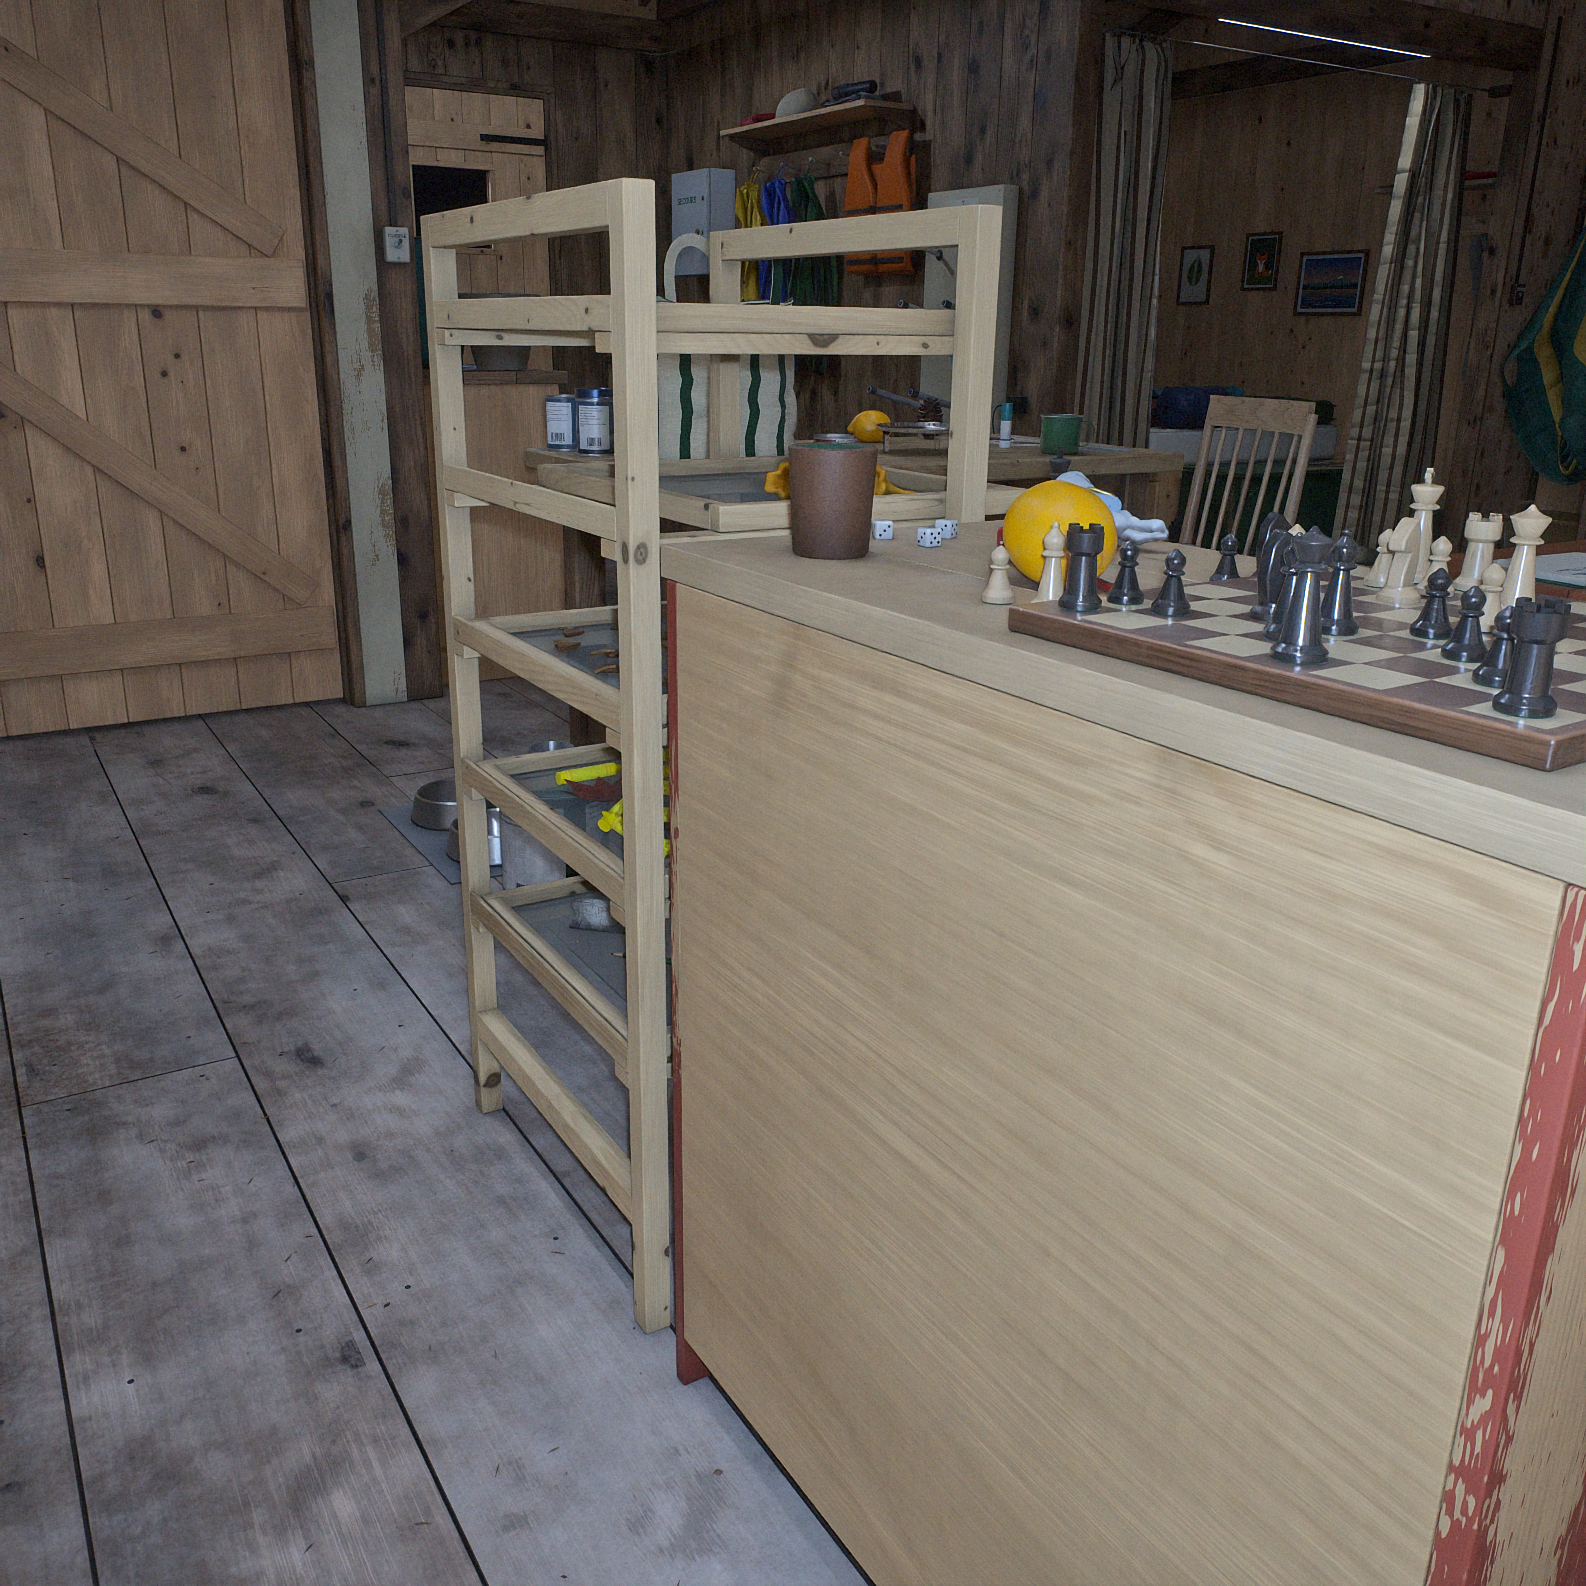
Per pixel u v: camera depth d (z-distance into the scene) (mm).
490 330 1585
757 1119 1183
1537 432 6316
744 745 1103
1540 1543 669
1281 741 653
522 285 6813
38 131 3236
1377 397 5995
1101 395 5127
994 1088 887
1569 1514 679
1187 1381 773
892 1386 1055
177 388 3532
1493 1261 597
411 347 3722
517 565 4190
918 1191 982
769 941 1117
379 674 3920
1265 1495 735
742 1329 1274
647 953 1357
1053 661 780
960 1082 918
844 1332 1107
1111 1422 836
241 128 3449
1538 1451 638
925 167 5310
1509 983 572
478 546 4112
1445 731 623
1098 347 5081
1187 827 711
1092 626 795
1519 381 6250
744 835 1126
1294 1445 712
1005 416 3107
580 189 1207
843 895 1009
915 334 1369
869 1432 1096
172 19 3312
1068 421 2945
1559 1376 627
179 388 3534
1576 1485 673
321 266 3550
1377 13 5194
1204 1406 765
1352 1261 662
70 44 3222
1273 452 3488
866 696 945
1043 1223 864
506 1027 1816
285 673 3864
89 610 3565
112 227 3364
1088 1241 829
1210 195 7857
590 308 1226
